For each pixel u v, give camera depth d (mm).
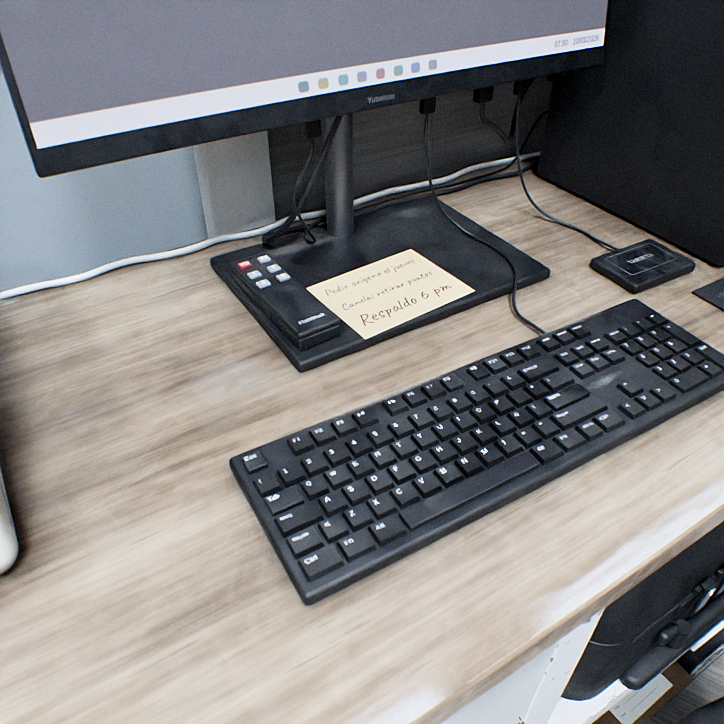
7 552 387
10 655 369
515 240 760
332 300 635
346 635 382
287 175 785
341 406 537
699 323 632
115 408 534
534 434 489
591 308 651
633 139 744
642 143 736
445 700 352
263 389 553
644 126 726
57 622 386
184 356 588
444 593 404
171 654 372
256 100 523
